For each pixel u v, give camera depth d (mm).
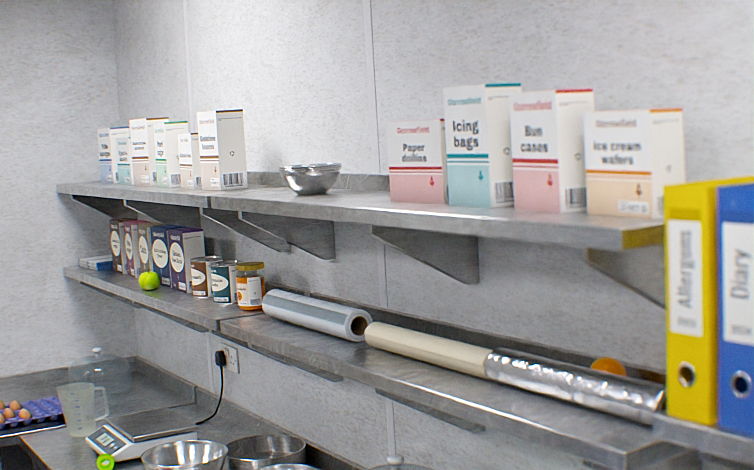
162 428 3287
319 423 3108
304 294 3056
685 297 1399
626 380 1739
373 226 2207
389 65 2581
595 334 2049
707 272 1362
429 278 2530
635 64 1879
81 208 4353
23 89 4191
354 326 2563
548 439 1731
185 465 2848
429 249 2283
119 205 4283
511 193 2005
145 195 3311
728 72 1697
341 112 2805
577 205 1817
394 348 2329
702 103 1754
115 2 4328
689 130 1787
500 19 2196
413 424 2660
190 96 3696
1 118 4153
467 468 2474
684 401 1418
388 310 2677
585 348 2079
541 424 1751
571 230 1632
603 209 1736
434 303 2523
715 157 1743
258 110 3237
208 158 3109
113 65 4382
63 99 4281
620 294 1978
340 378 2945
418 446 2651
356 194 2559
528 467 2273
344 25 2744
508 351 2014
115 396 4056
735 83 1687
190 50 3662
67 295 4345
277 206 2505
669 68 1809
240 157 3093
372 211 2137
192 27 3627
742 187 1366
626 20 1885
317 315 2602
